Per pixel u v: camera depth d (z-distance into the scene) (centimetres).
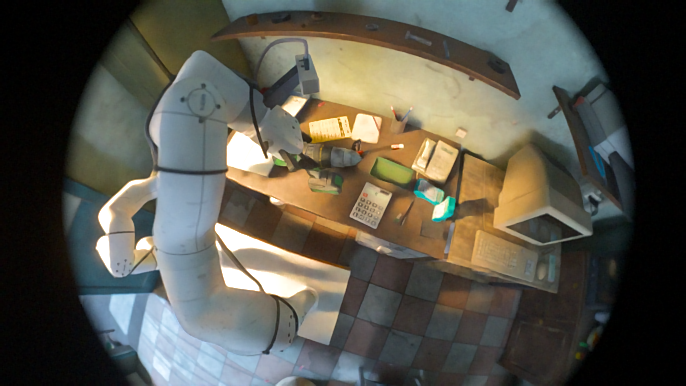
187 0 35.2
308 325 75.0
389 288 136.2
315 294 79.2
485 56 43.2
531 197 51.0
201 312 16.1
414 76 68.4
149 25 29.0
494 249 70.4
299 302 56.3
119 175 83.1
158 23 31.5
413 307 130.6
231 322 16.0
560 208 41.2
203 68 15.9
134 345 98.9
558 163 53.5
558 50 28.3
